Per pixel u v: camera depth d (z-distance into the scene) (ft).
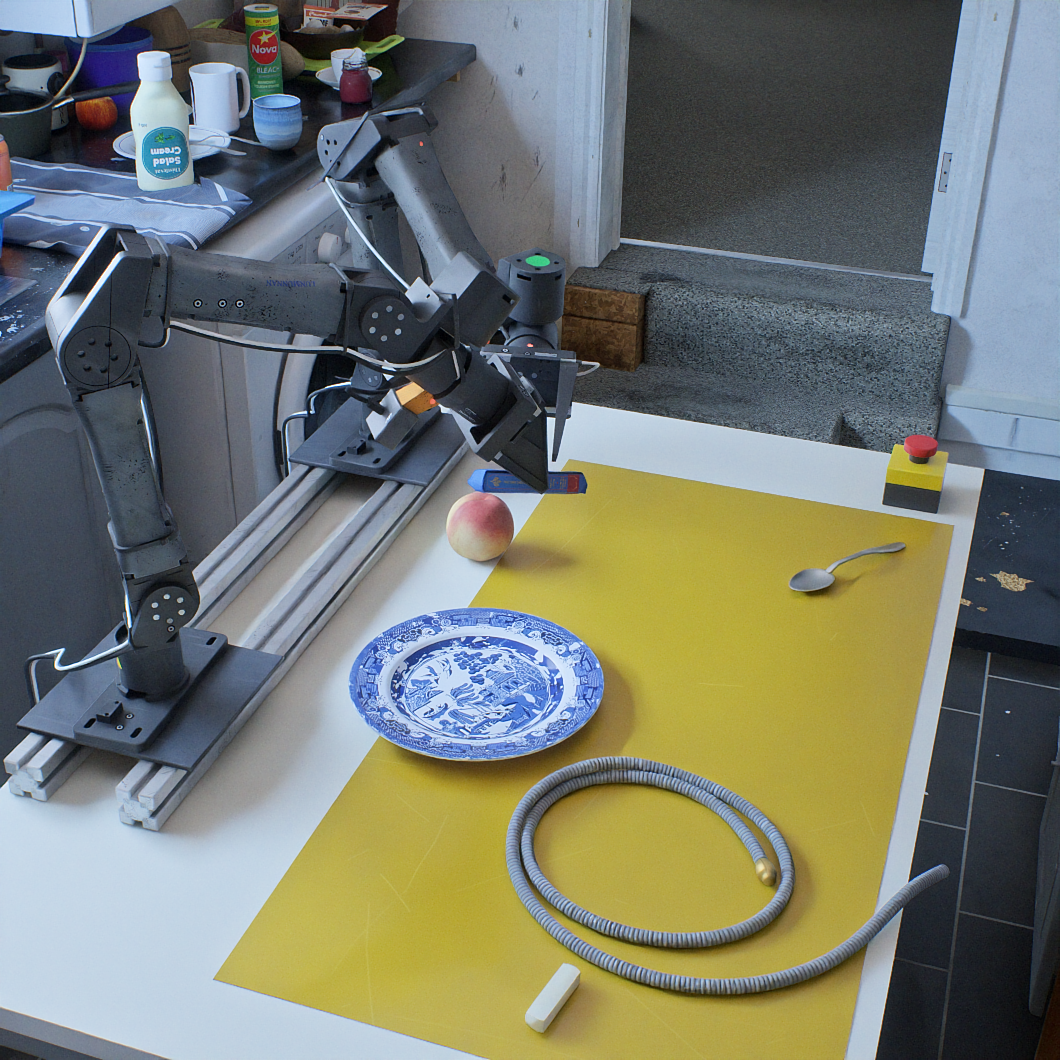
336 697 5.176
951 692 9.690
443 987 4.087
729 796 4.708
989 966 7.721
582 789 4.783
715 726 5.064
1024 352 11.479
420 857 4.513
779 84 17.084
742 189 13.933
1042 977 6.697
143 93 8.348
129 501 4.502
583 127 11.664
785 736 5.023
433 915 4.313
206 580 5.586
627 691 5.222
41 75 9.345
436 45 11.617
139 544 4.574
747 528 6.166
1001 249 11.165
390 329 4.513
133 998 4.044
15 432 7.075
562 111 11.710
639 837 4.599
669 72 17.470
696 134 15.394
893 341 11.464
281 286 4.365
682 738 5.007
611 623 5.573
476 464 6.605
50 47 9.939
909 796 4.779
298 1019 3.991
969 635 10.049
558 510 6.270
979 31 10.477
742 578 5.845
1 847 4.530
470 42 11.677
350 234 6.016
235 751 4.924
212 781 4.797
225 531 9.307
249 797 4.734
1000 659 10.005
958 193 11.035
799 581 5.806
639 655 5.404
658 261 12.352
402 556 5.954
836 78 17.338
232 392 8.789
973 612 10.208
